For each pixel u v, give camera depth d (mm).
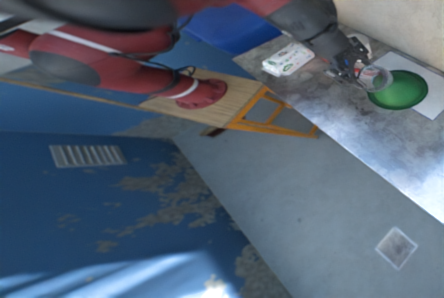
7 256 538
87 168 865
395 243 1018
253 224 1078
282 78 656
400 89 505
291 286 933
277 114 1362
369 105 588
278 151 1313
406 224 1066
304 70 675
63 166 811
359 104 591
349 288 925
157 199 932
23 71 725
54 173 774
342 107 586
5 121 784
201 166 1265
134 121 1126
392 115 567
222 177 1223
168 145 1298
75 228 671
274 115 1336
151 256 728
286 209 1117
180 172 1159
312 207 1120
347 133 538
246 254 959
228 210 1119
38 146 824
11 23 344
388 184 1183
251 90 713
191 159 1292
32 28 673
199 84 645
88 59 382
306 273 958
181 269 749
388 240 1025
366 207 1115
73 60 370
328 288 926
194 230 909
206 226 961
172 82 566
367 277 946
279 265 977
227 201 1146
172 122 1297
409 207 1112
